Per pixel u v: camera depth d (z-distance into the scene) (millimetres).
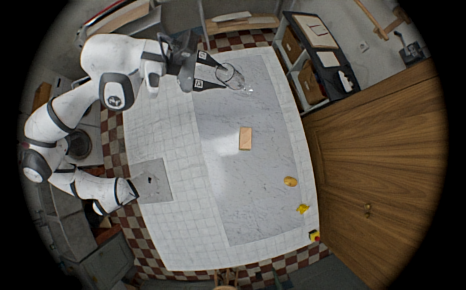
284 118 815
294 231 750
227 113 810
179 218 750
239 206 762
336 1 603
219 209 759
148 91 218
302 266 1386
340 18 675
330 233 833
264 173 782
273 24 1363
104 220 1229
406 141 266
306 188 778
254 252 734
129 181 551
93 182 343
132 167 762
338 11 650
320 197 973
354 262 500
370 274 340
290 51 1117
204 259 723
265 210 761
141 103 812
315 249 1416
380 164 403
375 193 431
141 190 603
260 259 728
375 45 519
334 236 770
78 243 646
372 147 443
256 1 1222
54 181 212
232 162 785
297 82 1188
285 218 757
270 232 747
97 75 165
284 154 793
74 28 634
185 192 767
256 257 730
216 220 754
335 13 689
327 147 806
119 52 158
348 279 825
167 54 221
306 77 1039
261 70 840
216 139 795
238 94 822
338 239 716
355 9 502
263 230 748
